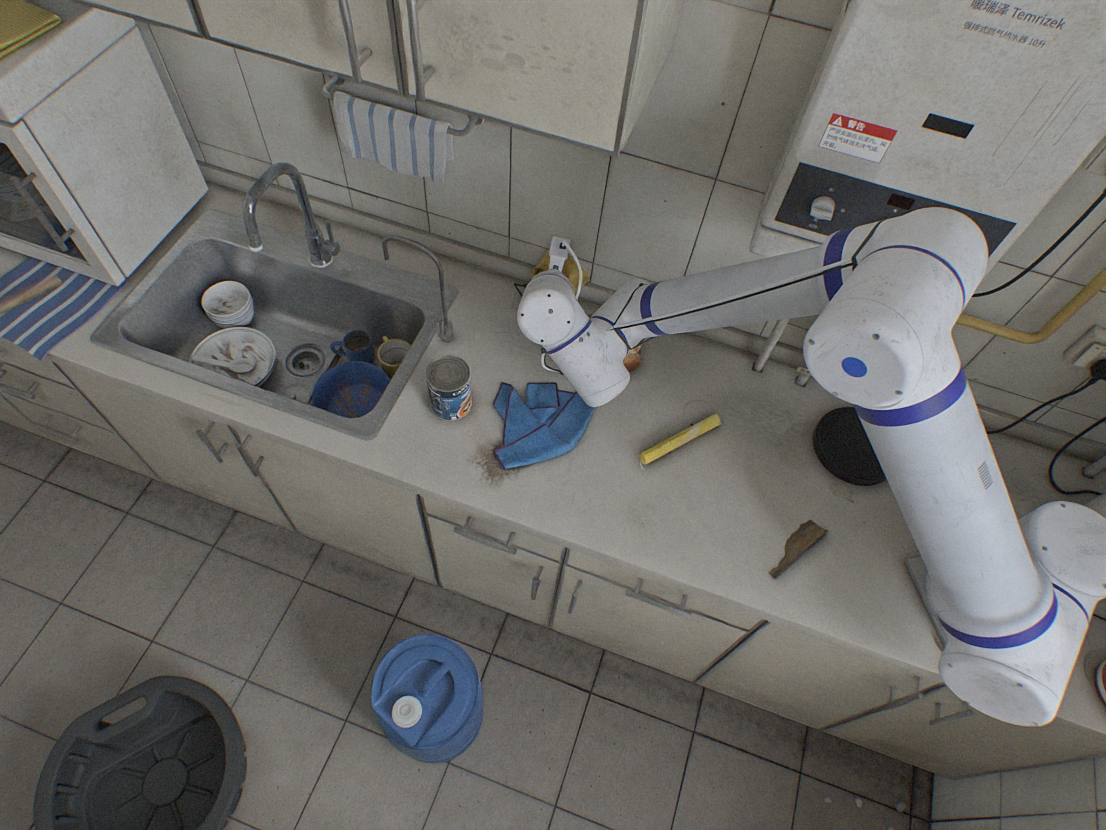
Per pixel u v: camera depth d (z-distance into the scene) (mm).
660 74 1176
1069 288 1236
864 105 955
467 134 1413
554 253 1353
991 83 880
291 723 1888
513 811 1816
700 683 1901
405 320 1693
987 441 885
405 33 909
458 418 1478
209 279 1778
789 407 1553
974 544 921
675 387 1560
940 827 1814
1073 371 1376
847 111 969
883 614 1323
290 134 1581
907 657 1284
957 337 1405
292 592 2069
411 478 1403
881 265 828
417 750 1601
